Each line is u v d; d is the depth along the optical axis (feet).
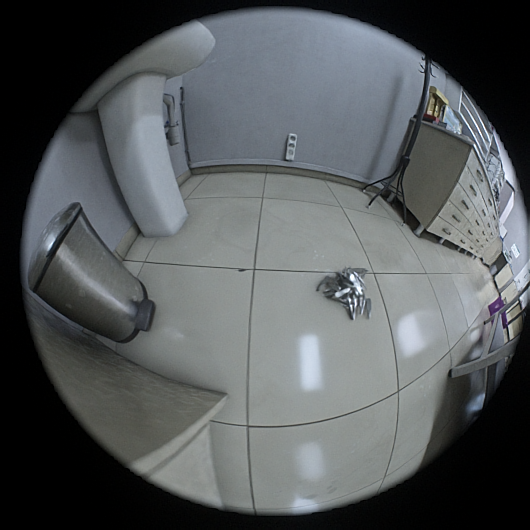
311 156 2.897
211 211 2.100
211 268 1.488
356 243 1.944
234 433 0.566
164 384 0.586
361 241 1.987
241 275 1.474
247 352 1.037
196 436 0.223
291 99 1.775
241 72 1.154
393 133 1.930
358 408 0.711
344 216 2.346
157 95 0.462
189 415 0.316
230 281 1.420
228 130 2.326
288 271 1.561
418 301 1.406
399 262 1.820
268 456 0.425
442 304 1.363
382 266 1.727
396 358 0.979
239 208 2.182
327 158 2.899
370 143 2.360
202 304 1.240
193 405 0.434
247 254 1.644
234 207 2.193
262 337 1.128
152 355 0.843
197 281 1.376
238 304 1.286
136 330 0.892
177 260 1.502
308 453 0.442
